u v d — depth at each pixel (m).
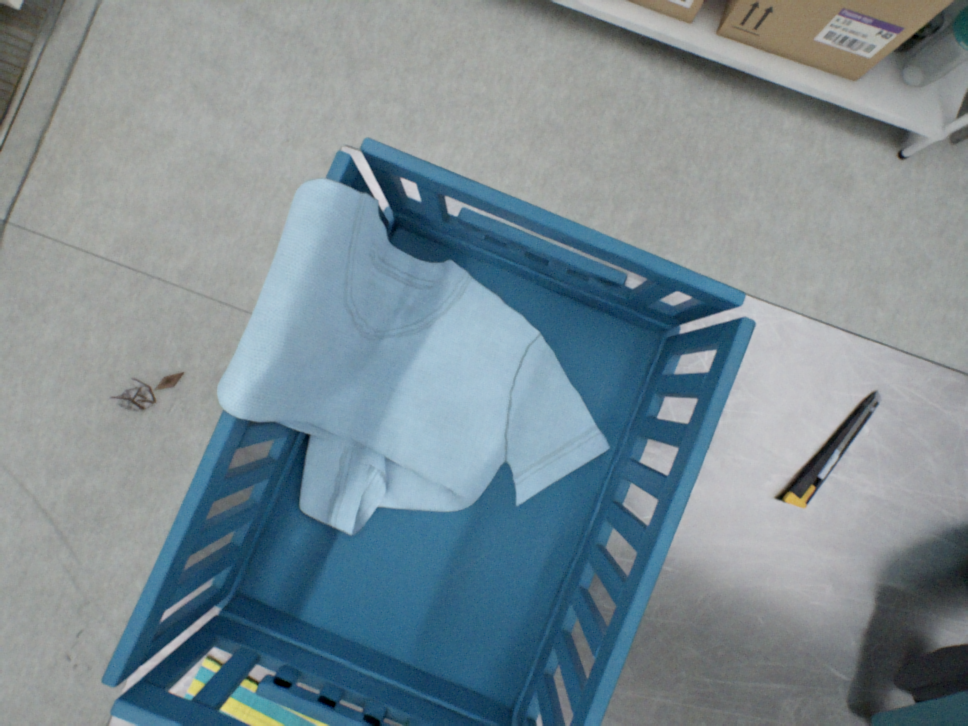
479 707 0.430
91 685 1.371
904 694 0.467
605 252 0.326
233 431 0.318
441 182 0.325
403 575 0.456
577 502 0.461
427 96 1.469
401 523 0.458
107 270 1.431
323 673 0.398
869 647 0.469
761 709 0.465
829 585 0.471
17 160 1.445
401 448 0.438
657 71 1.481
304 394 0.367
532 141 1.465
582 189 1.460
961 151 1.478
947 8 1.353
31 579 1.384
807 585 0.471
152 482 1.401
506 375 0.464
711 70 1.483
